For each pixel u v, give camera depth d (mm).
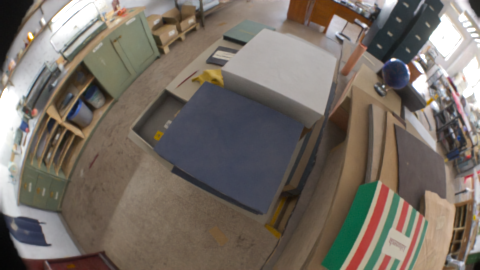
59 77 610
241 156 348
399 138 326
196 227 1112
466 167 1228
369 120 374
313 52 476
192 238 1072
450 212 197
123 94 1542
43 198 546
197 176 323
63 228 700
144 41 1380
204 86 414
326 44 2230
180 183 1237
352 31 2747
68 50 651
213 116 380
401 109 490
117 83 1347
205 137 358
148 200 1146
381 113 371
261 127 379
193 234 1086
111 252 868
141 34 1275
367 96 431
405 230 175
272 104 444
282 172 341
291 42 487
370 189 228
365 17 1639
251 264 1026
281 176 338
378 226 185
